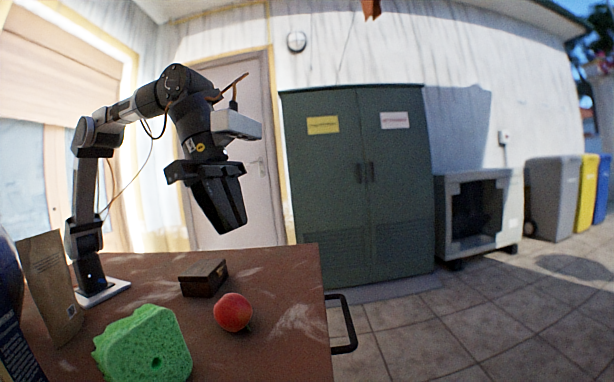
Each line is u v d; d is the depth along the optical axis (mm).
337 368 844
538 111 1857
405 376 726
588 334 473
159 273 539
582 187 1375
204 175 242
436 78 1840
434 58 1822
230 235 1957
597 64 1679
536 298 909
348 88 1416
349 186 1446
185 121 254
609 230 1206
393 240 1487
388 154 1429
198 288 408
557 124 1867
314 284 448
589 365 340
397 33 1801
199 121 259
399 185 1447
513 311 895
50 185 888
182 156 1881
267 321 328
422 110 1404
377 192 1450
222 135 261
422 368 745
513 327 783
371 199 1454
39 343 168
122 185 1531
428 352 830
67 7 662
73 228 332
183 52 1803
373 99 1398
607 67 1523
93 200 377
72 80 956
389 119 1409
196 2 1637
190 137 259
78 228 345
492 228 1674
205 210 259
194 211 1937
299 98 1396
